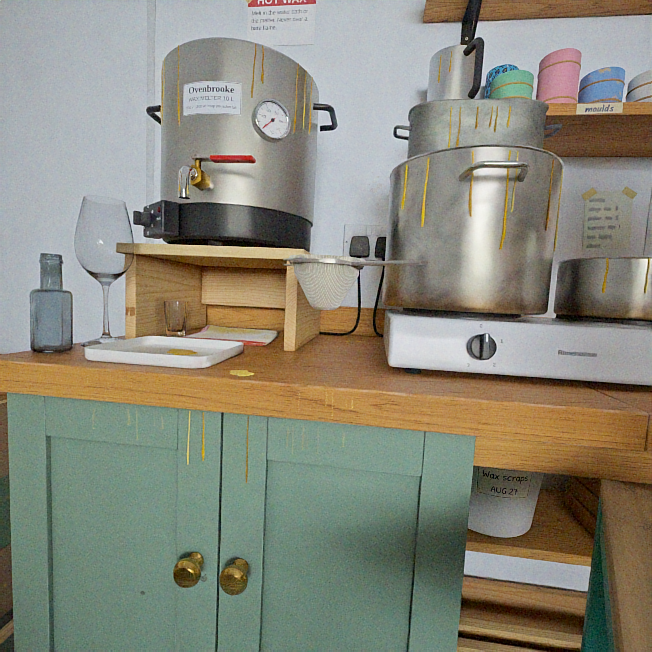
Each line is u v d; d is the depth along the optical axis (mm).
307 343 731
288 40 903
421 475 421
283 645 467
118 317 1024
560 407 369
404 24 869
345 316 923
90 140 992
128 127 975
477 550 694
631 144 763
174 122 624
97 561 492
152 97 958
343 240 920
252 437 441
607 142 760
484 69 855
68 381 438
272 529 456
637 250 845
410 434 416
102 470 480
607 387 466
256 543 452
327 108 675
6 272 1057
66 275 1034
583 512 764
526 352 464
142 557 483
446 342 477
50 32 981
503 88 705
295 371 467
